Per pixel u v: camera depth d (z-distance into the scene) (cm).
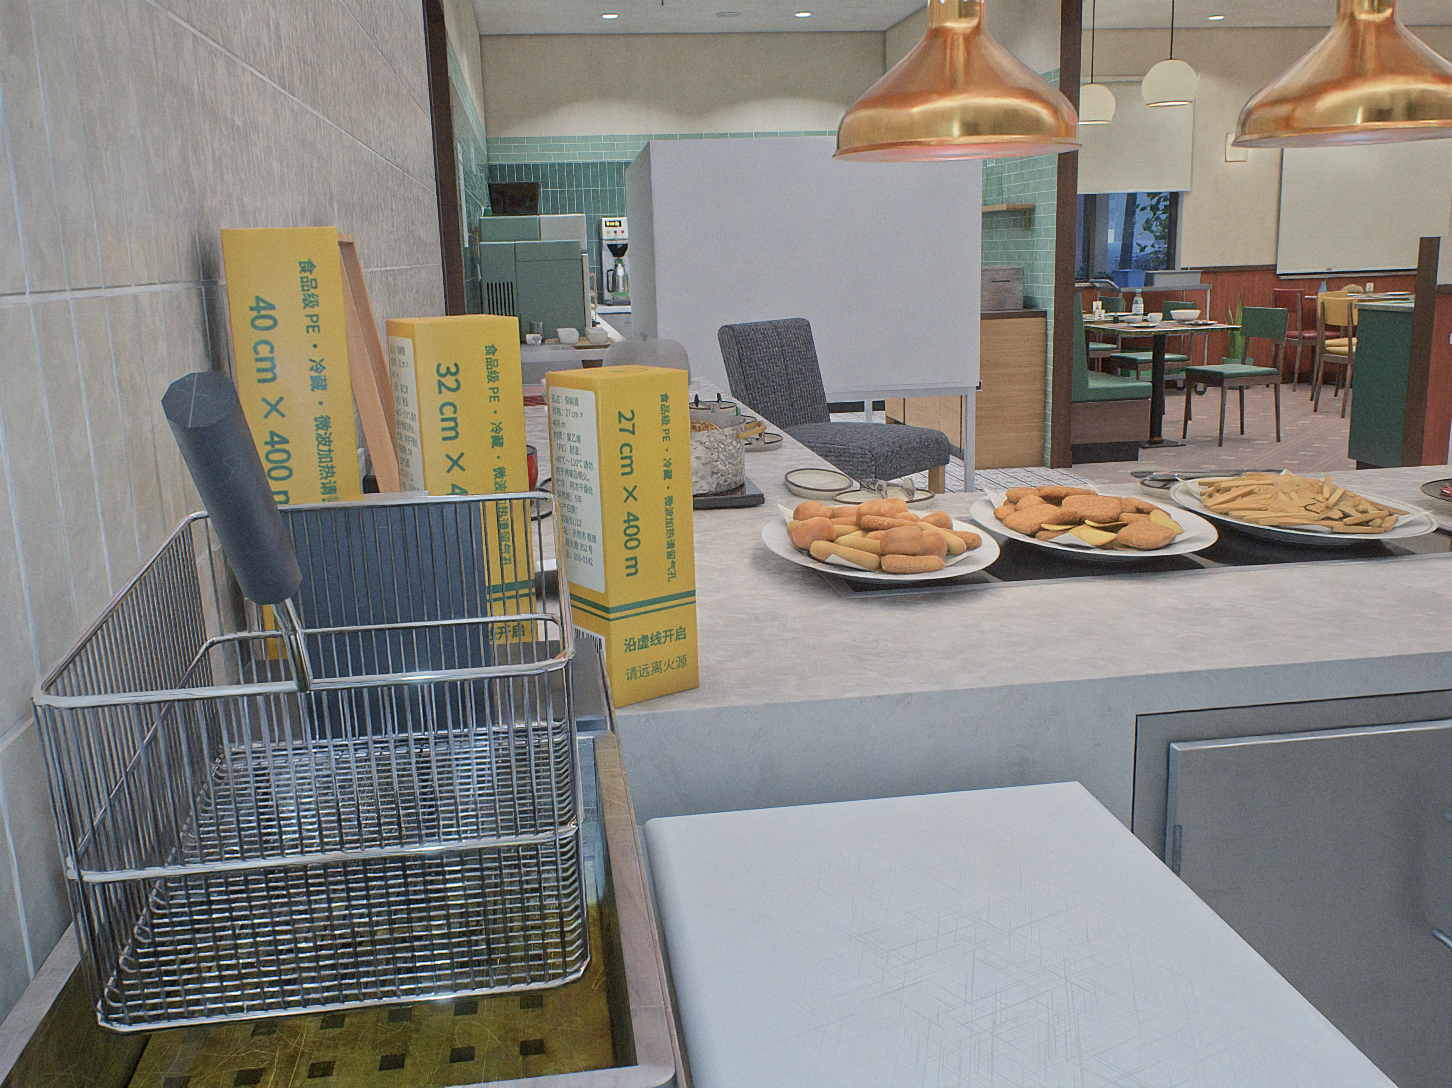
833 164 512.7
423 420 110.7
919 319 529.8
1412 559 159.5
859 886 95.1
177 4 107.6
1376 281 1149.6
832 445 391.1
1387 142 181.0
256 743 81.4
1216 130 1101.2
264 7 145.1
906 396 537.6
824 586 155.7
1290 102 161.6
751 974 84.0
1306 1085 71.4
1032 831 103.1
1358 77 157.5
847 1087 72.4
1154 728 122.3
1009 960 84.7
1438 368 631.8
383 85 268.2
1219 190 1112.6
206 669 78.0
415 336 109.1
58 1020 56.6
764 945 87.5
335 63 199.1
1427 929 128.8
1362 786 124.3
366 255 222.7
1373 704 125.0
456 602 81.5
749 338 412.5
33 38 75.4
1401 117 155.4
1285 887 125.5
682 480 116.3
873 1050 75.7
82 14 83.7
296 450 112.9
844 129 158.7
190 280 106.4
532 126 1024.8
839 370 530.4
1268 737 122.9
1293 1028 76.5
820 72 1046.5
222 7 124.1
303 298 110.6
